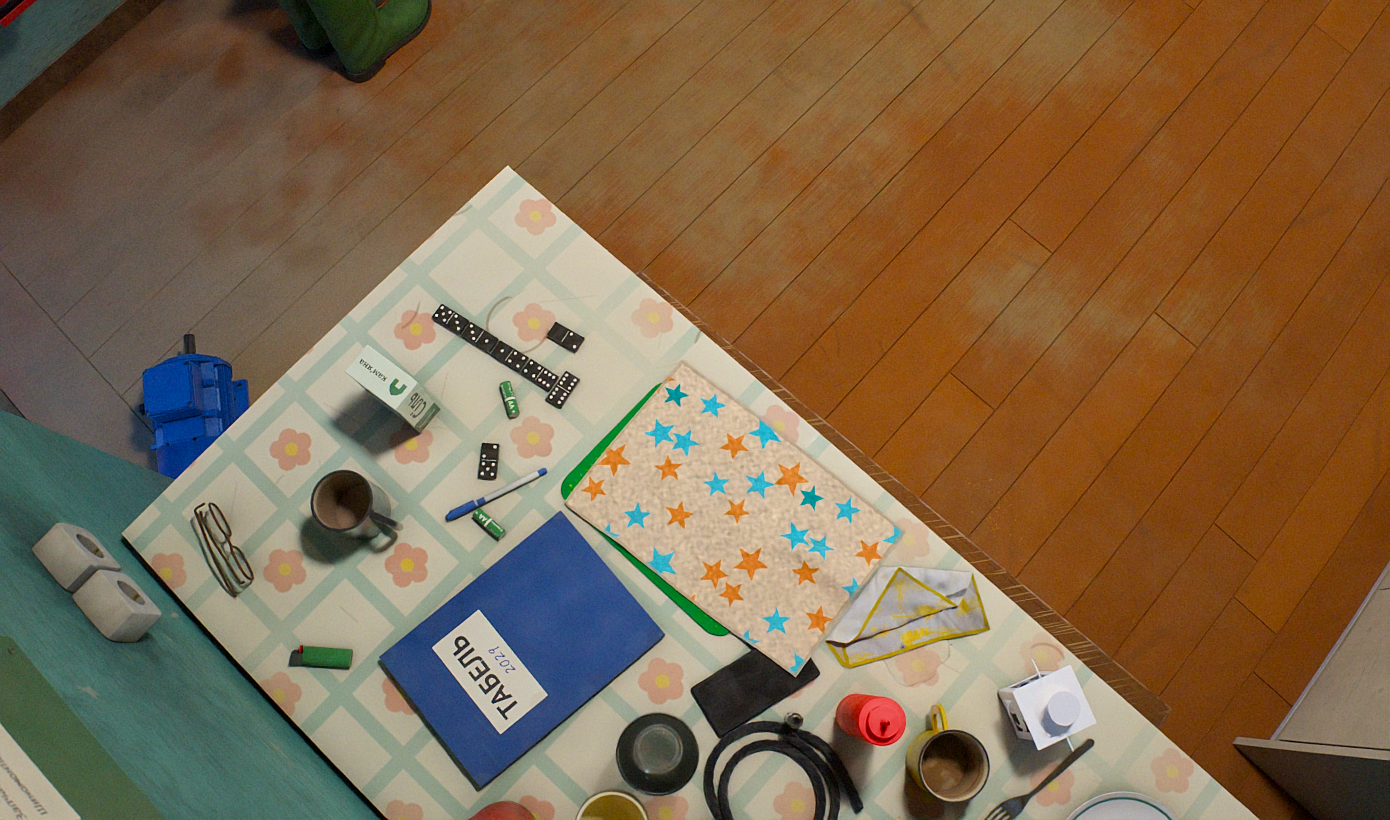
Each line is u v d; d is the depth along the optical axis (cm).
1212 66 239.4
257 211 226.6
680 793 124.9
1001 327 220.7
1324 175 231.8
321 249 224.2
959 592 130.8
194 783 92.7
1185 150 232.8
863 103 234.8
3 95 223.0
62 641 94.4
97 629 103.8
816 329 220.1
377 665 128.7
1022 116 234.5
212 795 93.7
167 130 232.1
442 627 128.4
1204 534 209.3
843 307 221.5
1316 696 182.6
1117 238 226.5
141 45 238.3
